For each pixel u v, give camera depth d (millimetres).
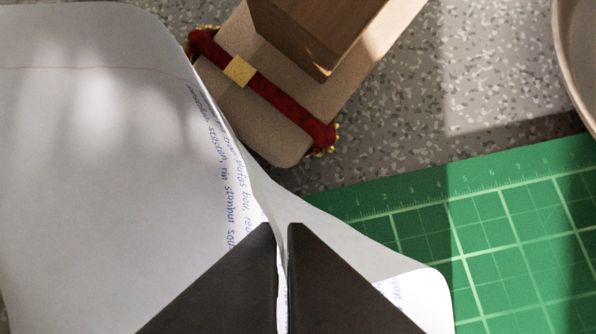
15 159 176
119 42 176
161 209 188
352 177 200
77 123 185
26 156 177
